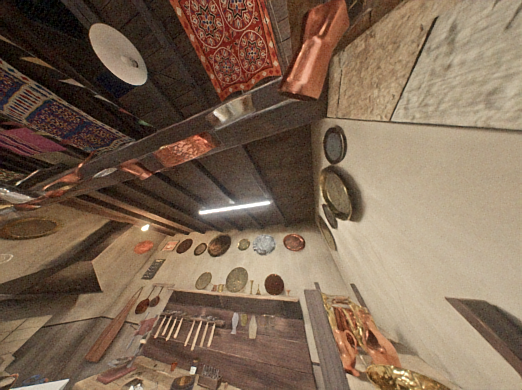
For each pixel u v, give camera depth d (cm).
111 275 222.7
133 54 87.1
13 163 309.9
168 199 177.2
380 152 35.3
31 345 148.4
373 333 37.6
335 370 21.1
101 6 127.8
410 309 44.2
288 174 127.5
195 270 218.1
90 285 164.6
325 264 164.8
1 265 146.5
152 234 302.8
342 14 16.7
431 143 23.2
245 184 143.3
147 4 121.3
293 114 59.0
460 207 22.0
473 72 16.6
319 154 87.0
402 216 34.8
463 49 16.8
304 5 241.5
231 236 258.3
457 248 24.4
